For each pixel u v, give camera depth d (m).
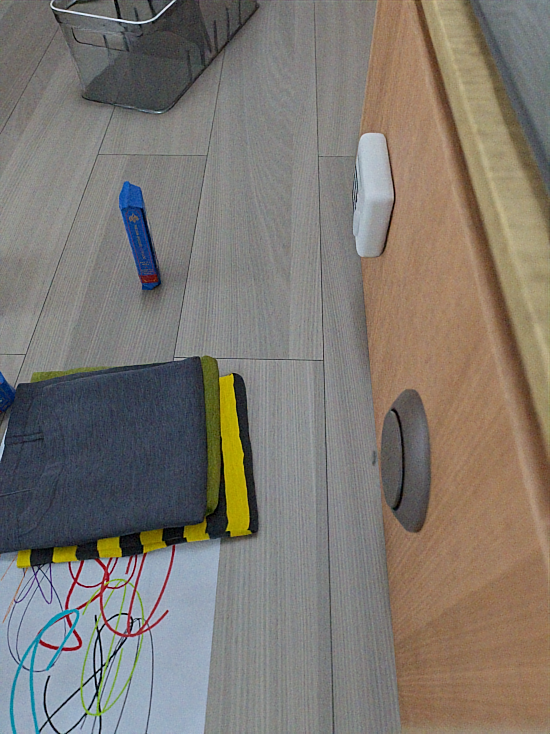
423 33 0.362
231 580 0.419
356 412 0.503
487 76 0.271
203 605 0.409
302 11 0.975
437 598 0.284
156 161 0.726
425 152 0.328
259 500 0.456
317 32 0.929
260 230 0.646
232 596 0.413
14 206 0.677
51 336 0.558
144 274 0.576
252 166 0.717
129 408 0.474
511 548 0.193
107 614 0.406
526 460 0.186
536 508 0.176
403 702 0.357
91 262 0.619
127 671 0.385
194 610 0.407
